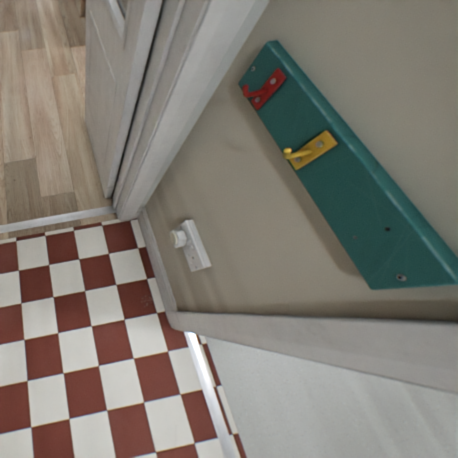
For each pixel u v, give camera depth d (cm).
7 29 194.8
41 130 151.5
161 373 98.3
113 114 83.7
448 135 23.2
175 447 89.1
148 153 71.1
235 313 60.3
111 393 96.1
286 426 90.5
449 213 24.0
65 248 120.4
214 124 56.2
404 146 26.3
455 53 22.0
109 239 121.7
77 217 126.5
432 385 26.6
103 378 98.1
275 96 38.0
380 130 28.0
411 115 25.4
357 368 33.9
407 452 86.6
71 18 198.5
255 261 50.9
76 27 193.4
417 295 27.3
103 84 88.4
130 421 92.4
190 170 69.8
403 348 28.1
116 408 94.2
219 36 40.4
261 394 94.6
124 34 59.2
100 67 88.4
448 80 22.6
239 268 56.3
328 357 37.6
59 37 188.7
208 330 72.7
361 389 94.3
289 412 92.1
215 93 54.0
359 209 29.7
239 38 43.3
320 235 36.8
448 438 87.8
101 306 109.1
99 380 97.9
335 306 36.4
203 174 63.9
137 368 99.2
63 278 114.6
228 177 54.6
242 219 52.5
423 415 90.6
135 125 72.2
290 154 33.8
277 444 88.5
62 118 154.9
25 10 204.8
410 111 25.4
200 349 101.3
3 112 158.4
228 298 62.5
